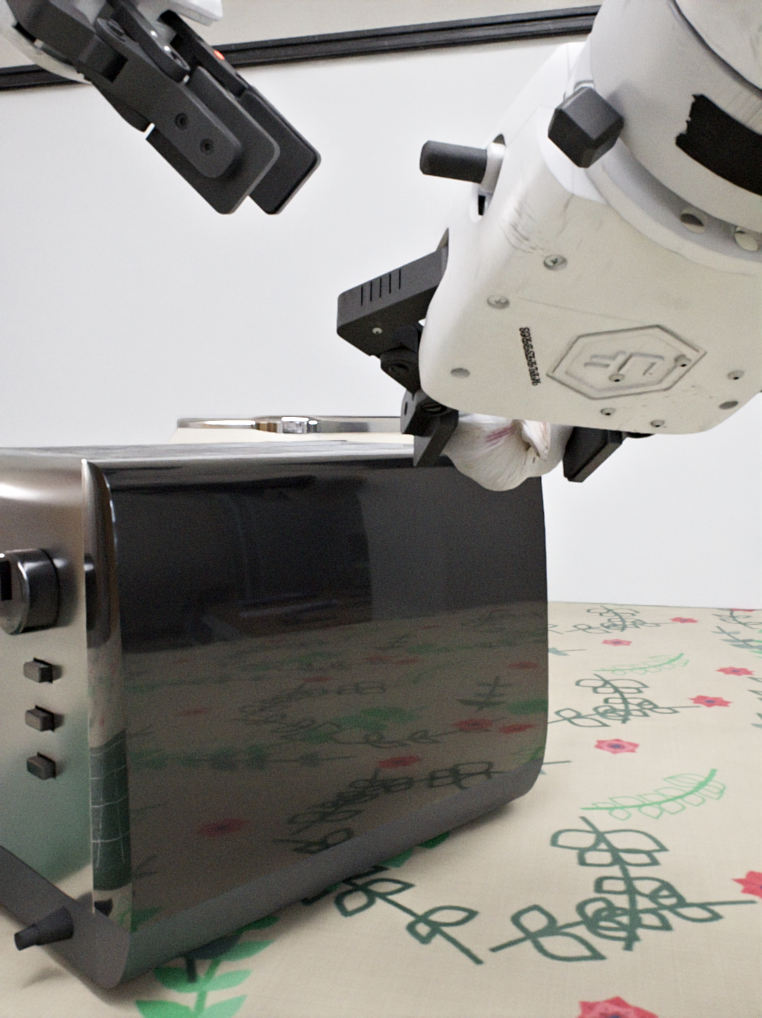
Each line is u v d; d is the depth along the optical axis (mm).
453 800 435
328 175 1055
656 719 640
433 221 1033
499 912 393
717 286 226
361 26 1222
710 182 185
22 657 360
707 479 992
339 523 376
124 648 308
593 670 764
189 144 332
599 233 212
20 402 1174
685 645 844
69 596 330
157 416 1133
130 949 319
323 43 1026
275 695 353
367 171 1044
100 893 329
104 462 315
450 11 1191
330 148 1051
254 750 347
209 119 327
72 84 1116
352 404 1074
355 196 1050
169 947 334
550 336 249
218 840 338
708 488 993
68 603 331
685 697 689
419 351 283
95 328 1140
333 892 411
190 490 328
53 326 1153
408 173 1034
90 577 319
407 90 1025
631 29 182
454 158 224
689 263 219
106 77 320
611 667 772
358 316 283
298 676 361
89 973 340
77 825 338
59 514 331
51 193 1136
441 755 423
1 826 385
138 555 312
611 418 291
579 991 339
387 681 396
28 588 327
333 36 1018
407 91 1025
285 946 369
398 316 281
